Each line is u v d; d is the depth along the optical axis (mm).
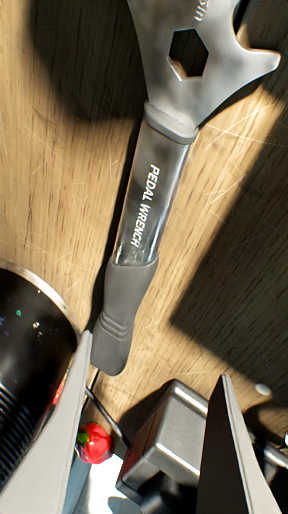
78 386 119
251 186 208
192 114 186
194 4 161
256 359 294
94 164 245
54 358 349
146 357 357
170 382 366
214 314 283
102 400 455
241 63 166
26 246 331
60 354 355
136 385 398
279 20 158
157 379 373
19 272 350
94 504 855
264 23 161
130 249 239
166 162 197
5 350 321
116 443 520
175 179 203
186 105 185
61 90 222
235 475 122
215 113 192
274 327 265
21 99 238
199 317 292
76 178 259
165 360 347
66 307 360
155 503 366
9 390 315
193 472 326
